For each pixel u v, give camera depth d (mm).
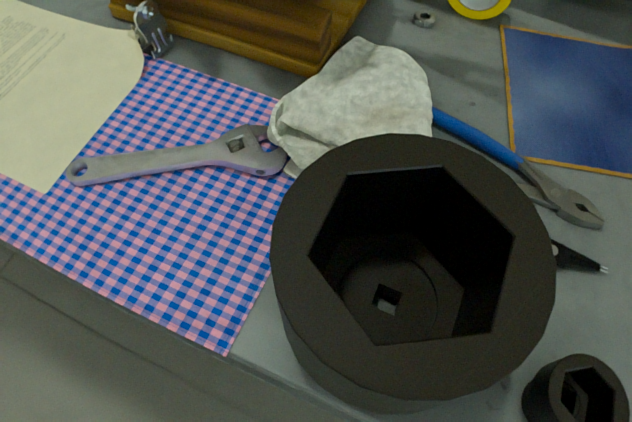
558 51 492
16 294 1263
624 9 539
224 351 321
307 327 212
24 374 1152
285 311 216
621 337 331
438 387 200
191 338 326
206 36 473
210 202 384
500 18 520
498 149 405
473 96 454
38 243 361
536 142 423
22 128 422
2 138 415
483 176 258
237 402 1138
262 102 443
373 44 480
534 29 512
